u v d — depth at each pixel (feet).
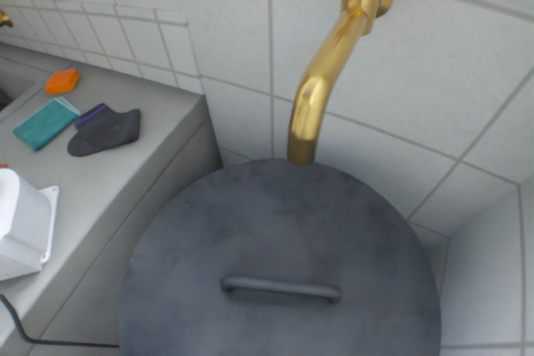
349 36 0.604
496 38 0.709
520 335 0.742
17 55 2.198
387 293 0.929
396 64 0.960
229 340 0.861
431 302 0.906
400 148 1.270
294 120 0.574
